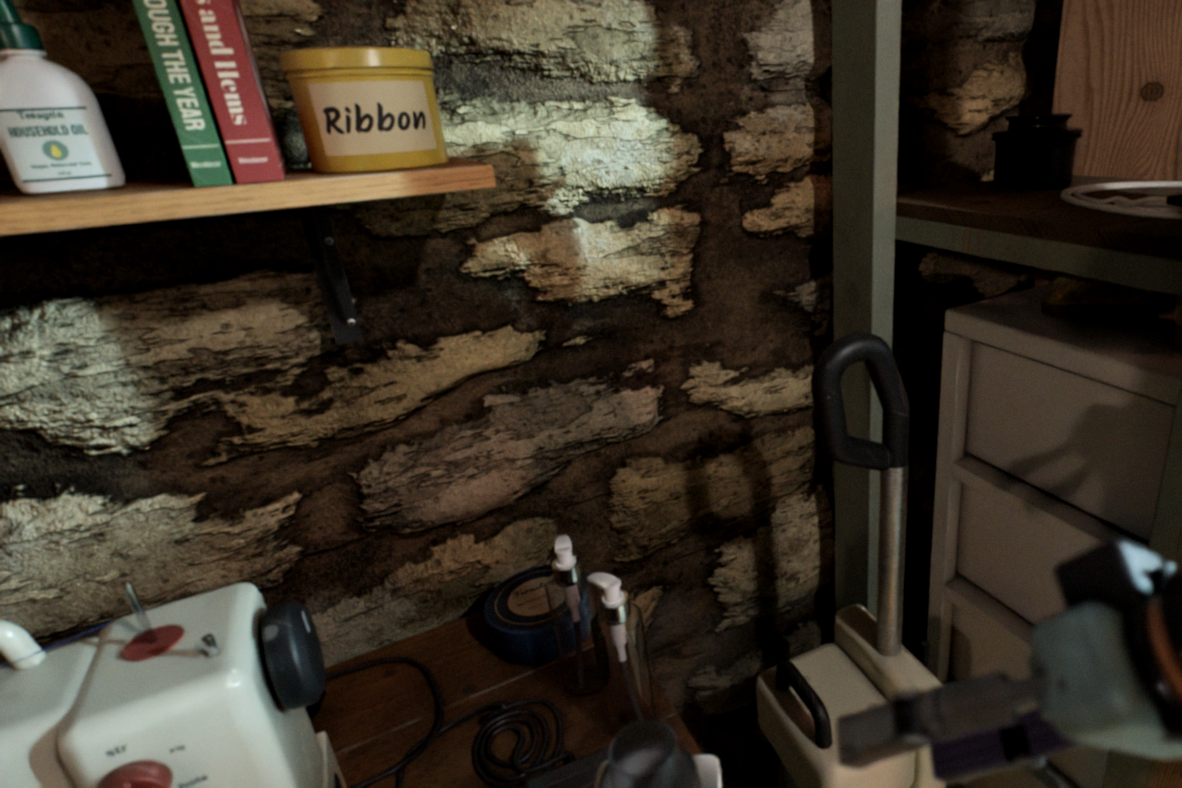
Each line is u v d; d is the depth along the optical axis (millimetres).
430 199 748
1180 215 692
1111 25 978
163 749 410
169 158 641
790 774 879
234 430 723
